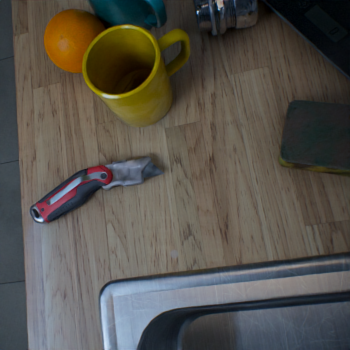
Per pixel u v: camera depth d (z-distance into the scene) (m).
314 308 0.559
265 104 0.470
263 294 0.424
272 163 0.453
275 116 0.463
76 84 0.547
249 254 0.439
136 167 0.483
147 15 0.506
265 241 0.437
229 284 0.435
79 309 0.478
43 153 0.538
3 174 1.615
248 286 0.430
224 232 0.451
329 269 0.411
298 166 0.431
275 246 0.433
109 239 0.486
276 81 0.472
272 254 0.432
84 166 0.517
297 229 0.431
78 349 0.468
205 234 0.456
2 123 1.670
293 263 0.421
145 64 0.503
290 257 0.427
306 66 0.466
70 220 0.506
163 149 0.492
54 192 0.498
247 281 0.431
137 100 0.430
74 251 0.495
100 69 0.473
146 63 0.500
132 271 0.470
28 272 0.506
